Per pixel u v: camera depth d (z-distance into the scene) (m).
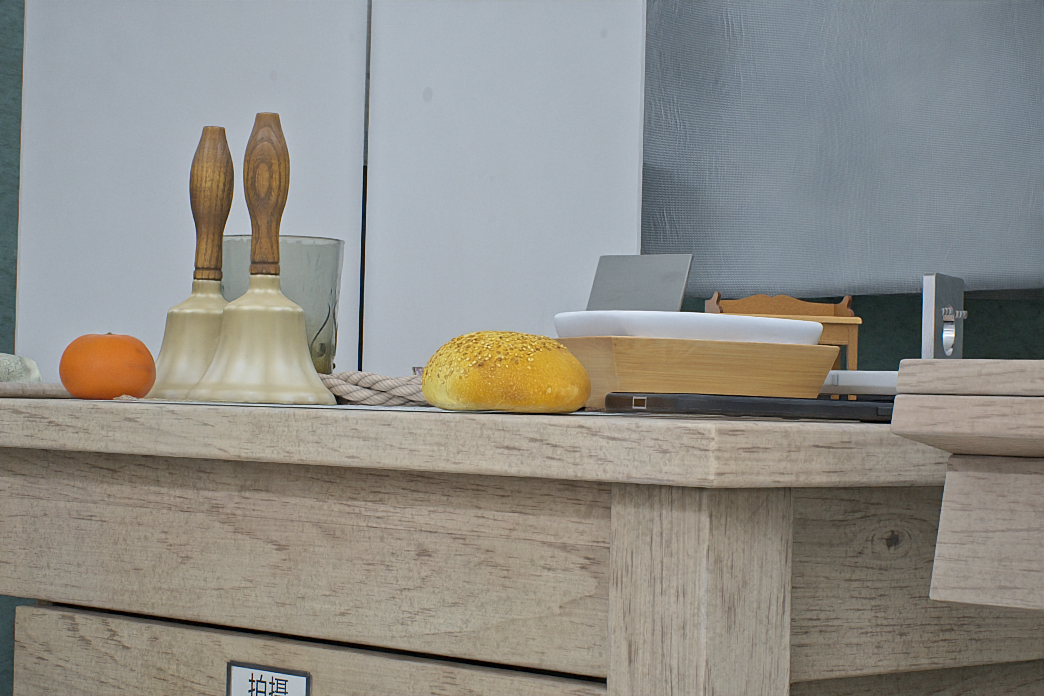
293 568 1.200
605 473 0.985
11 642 2.323
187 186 1.883
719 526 0.990
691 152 1.937
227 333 1.343
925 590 1.110
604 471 0.985
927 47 1.808
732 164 1.919
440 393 1.108
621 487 1.020
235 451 1.160
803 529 1.052
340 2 1.971
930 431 0.946
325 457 1.112
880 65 1.833
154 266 1.865
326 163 1.962
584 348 1.205
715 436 0.944
